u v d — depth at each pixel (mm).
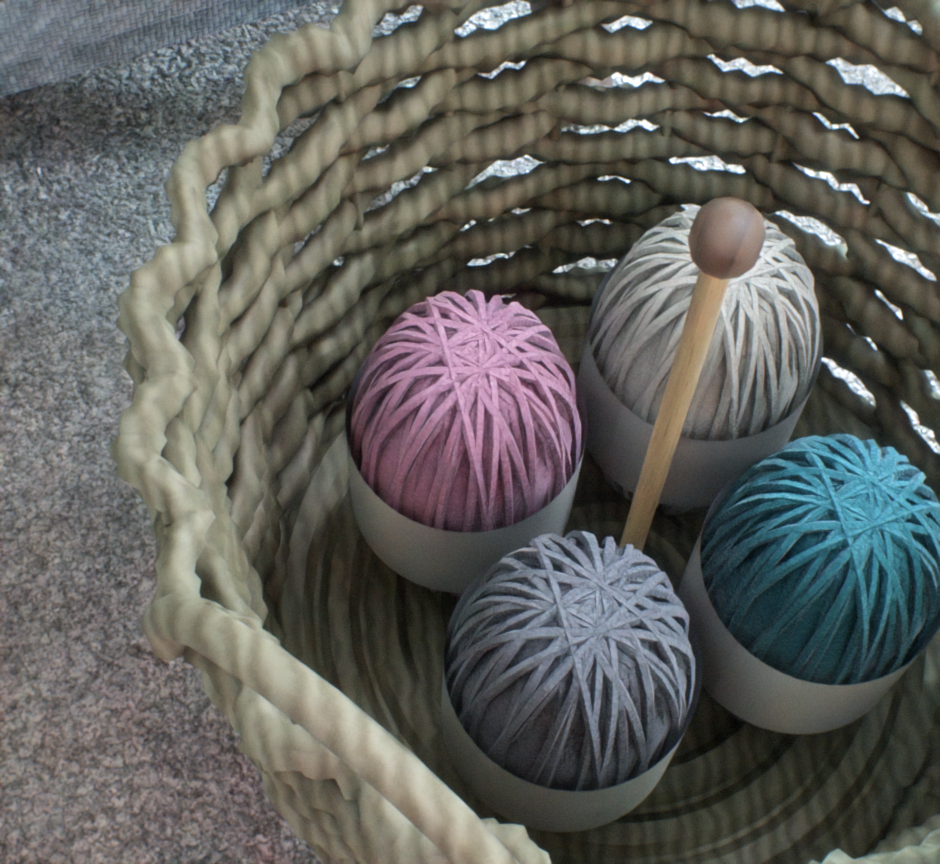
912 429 662
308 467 652
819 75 565
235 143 490
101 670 639
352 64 510
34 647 643
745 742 622
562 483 553
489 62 558
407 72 545
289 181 528
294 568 647
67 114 752
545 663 476
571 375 549
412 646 639
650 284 538
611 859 606
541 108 598
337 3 785
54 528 664
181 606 379
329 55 506
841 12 540
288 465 649
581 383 601
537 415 519
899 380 656
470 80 572
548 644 478
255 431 580
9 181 736
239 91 761
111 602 651
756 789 614
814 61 567
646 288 539
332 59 507
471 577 577
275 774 444
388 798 348
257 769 573
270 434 598
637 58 569
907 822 593
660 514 662
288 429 626
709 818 609
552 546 495
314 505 659
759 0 793
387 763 345
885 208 600
